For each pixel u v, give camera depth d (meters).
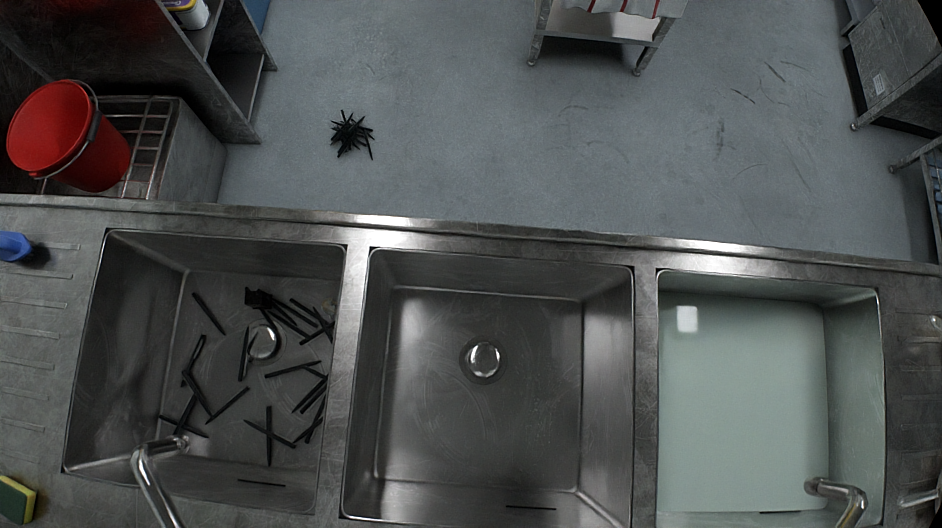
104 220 0.879
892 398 0.802
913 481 0.762
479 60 1.995
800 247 1.810
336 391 0.808
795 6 2.101
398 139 1.907
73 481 0.765
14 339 0.823
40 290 0.846
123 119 1.648
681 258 0.864
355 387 0.814
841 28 2.080
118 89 1.527
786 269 0.860
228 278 1.159
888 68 1.709
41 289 0.846
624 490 0.796
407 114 1.934
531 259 0.864
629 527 0.758
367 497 0.890
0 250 0.824
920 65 1.491
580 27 1.769
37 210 0.884
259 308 1.123
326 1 2.070
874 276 0.858
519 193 1.855
